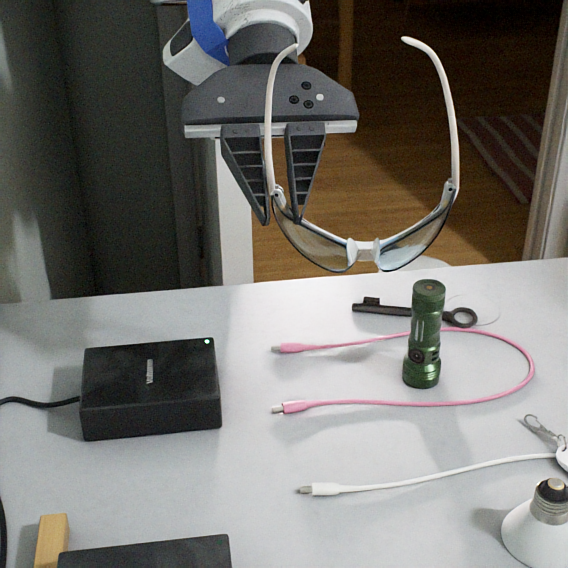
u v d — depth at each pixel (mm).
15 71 1240
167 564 586
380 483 703
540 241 2211
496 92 3593
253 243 2561
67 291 1589
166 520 673
